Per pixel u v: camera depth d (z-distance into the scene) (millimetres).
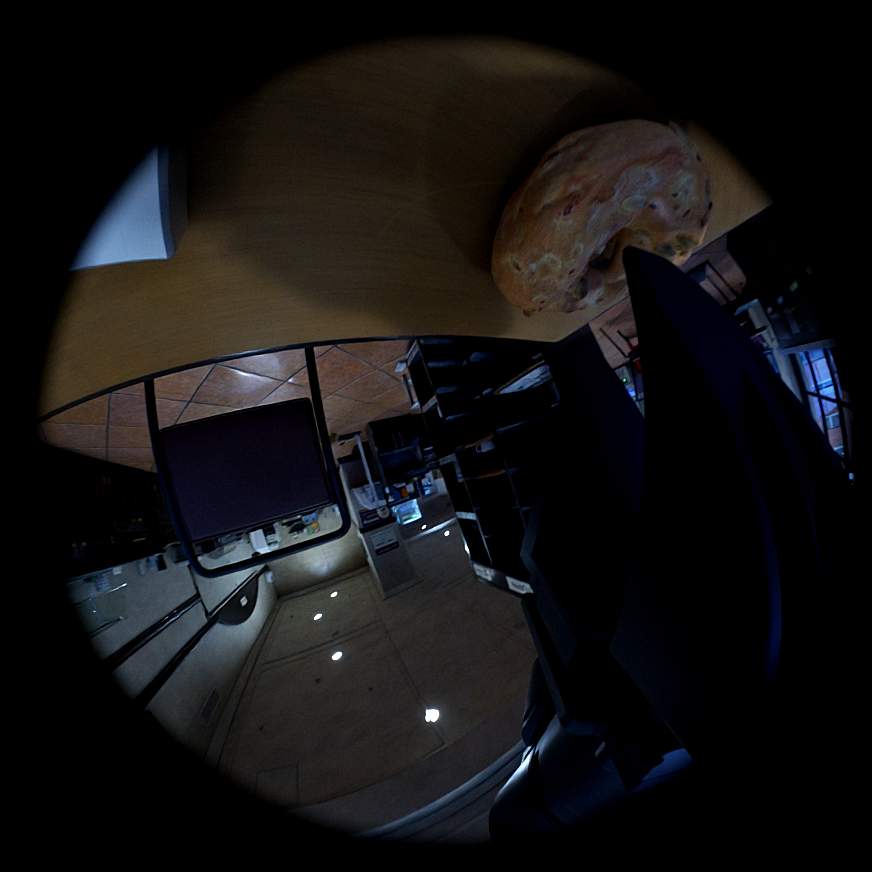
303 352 1065
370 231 54
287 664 2315
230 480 316
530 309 83
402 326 110
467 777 669
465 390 1280
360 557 6150
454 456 1175
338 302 79
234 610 2624
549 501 69
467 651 2221
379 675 2064
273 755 811
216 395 1020
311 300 72
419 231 59
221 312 55
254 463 343
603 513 65
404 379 1814
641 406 4703
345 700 1673
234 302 55
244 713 1245
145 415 777
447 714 1389
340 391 1694
